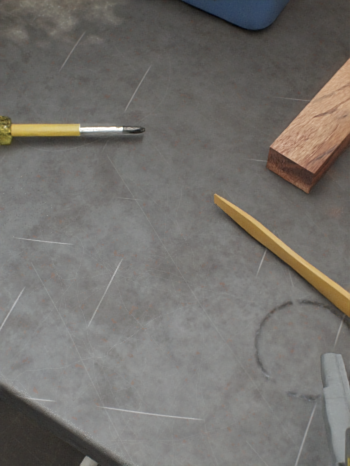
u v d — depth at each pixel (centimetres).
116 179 55.6
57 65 61.3
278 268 51.9
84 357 48.5
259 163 56.4
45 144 57.2
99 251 52.5
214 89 60.1
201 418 46.5
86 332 49.4
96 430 46.1
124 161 56.5
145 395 47.2
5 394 48.8
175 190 55.1
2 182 55.4
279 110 59.0
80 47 62.4
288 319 49.9
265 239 51.8
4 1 65.1
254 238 53.1
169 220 53.8
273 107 59.2
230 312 50.2
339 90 56.7
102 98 59.6
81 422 46.3
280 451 45.5
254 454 45.4
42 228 53.4
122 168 56.1
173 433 46.0
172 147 57.1
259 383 47.7
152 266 51.9
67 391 47.3
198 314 50.1
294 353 48.7
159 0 65.3
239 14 61.7
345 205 54.6
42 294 50.8
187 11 64.6
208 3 62.7
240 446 45.6
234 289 51.0
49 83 60.4
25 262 52.0
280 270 51.8
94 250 52.5
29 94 59.8
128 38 62.9
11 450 135.1
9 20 63.9
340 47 62.5
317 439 45.9
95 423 46.3
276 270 51.8
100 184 55.4
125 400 47.1
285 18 64.2
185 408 46.8
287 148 53.9
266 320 49.9
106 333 49.4
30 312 50.1
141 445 45.6
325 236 53.2
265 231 51.3
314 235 53.2
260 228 51.4
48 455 134.7
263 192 55.1
